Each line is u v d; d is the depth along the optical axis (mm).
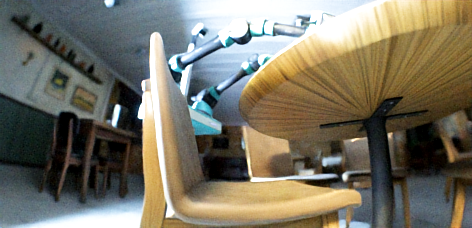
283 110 521
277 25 693
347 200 275
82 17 2028
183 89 1068
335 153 7431
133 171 4516
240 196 366
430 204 876
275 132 839
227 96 5267
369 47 213
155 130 326
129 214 1130
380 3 167
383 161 480
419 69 232
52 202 821
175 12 2239
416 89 308
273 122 659
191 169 468
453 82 239
